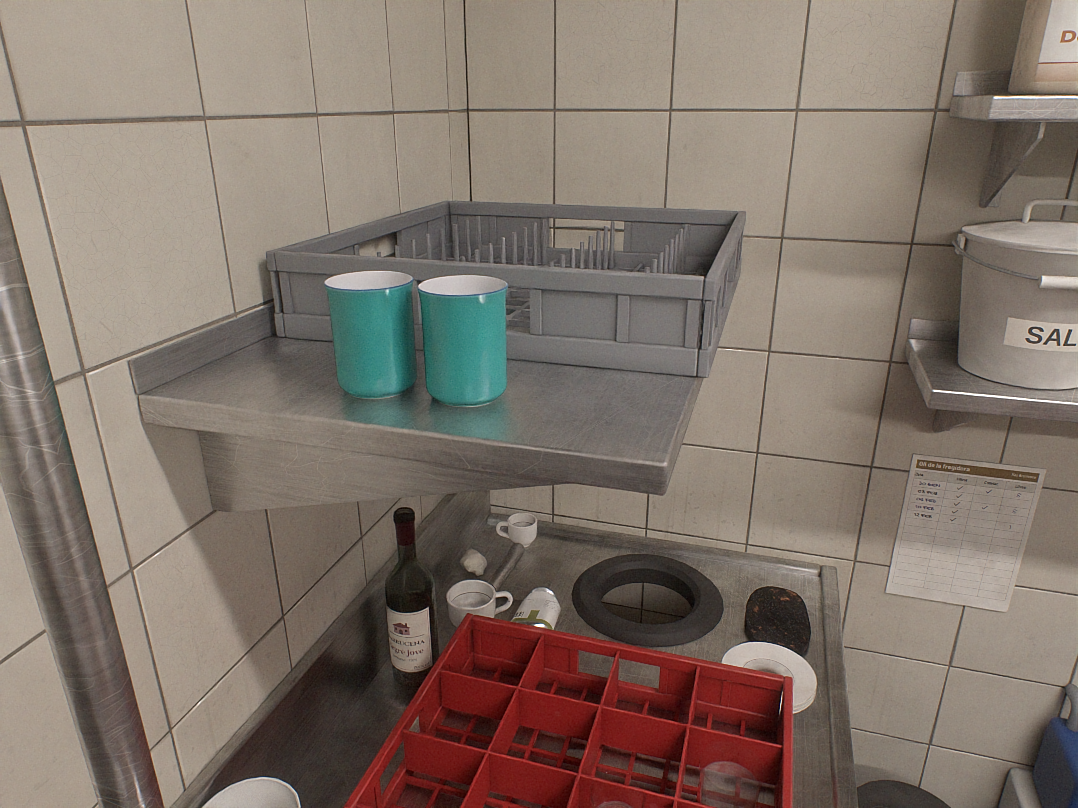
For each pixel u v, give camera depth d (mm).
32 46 583
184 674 823
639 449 598
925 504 1381
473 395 669
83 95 629
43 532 196
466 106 1367
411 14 1140
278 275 863
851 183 1232
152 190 709
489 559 1527
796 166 1248
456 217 1281
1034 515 1335
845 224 1257
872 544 1443
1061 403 1017
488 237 1279
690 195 1314
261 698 963
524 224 1252
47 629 210
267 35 838
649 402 691
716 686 1106
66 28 608
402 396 707
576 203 1377
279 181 885
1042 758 1440
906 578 1444
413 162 1198
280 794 864
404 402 693
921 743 1569
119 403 699
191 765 849
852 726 1603
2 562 606
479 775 926
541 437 620
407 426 642
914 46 1140
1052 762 1395
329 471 763
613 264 1178
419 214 1176
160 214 721
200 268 779
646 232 1197
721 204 1304
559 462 602
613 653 1137
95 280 661
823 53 1178
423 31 1182
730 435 1450
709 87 1243
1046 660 1423
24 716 640
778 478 1452
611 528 1604
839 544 1463
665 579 1483
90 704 217
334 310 672
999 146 1108
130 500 724
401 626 1145
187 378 755
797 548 1492
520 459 612
